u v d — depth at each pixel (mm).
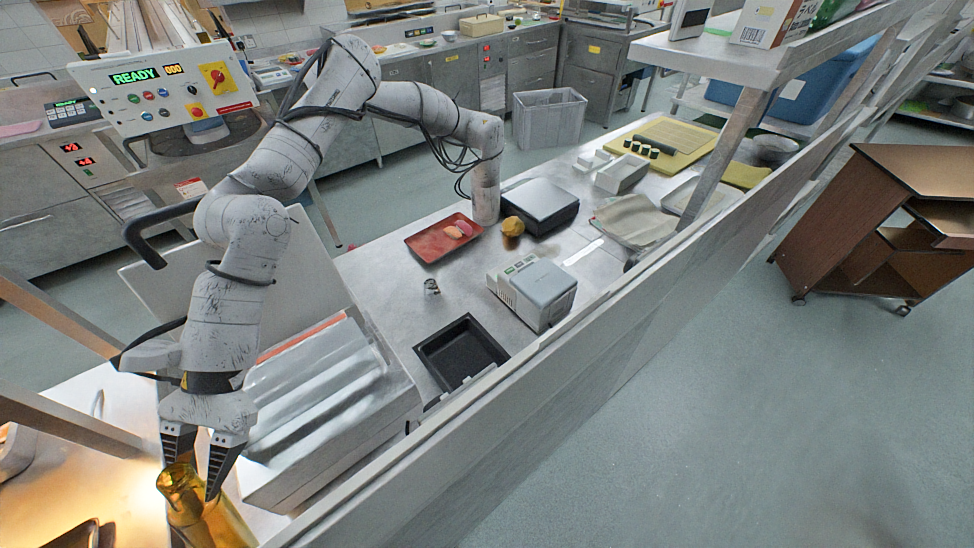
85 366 1736
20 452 610
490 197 998
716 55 553
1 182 1738
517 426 668
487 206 1019
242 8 2412
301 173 440
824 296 1893
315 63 519
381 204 2667
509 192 1089
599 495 1275
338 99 484
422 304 861
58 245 2003
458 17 2957
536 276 766
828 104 1359
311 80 533
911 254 1759
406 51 2580
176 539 555
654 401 1515
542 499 1272
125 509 572
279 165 416
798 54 496
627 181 1174
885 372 1574
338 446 530
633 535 1189
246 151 1667
